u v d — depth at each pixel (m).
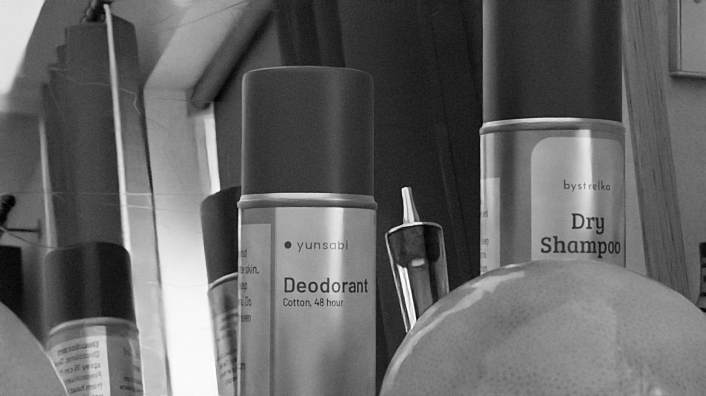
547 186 0.532
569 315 0.388
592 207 0.533
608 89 0.542
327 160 0.506
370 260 0.516
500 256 0.540
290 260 0.503
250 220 0.512
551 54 0.535
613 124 0.542
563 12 0.536
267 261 0.506
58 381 0.356
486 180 0.549
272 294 0.504
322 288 0.503
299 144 0.506
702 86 0.863
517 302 0.395
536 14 0.537
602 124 0.537
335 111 0.508
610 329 0.385
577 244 0.531
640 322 0.389
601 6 0.541
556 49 0.535
